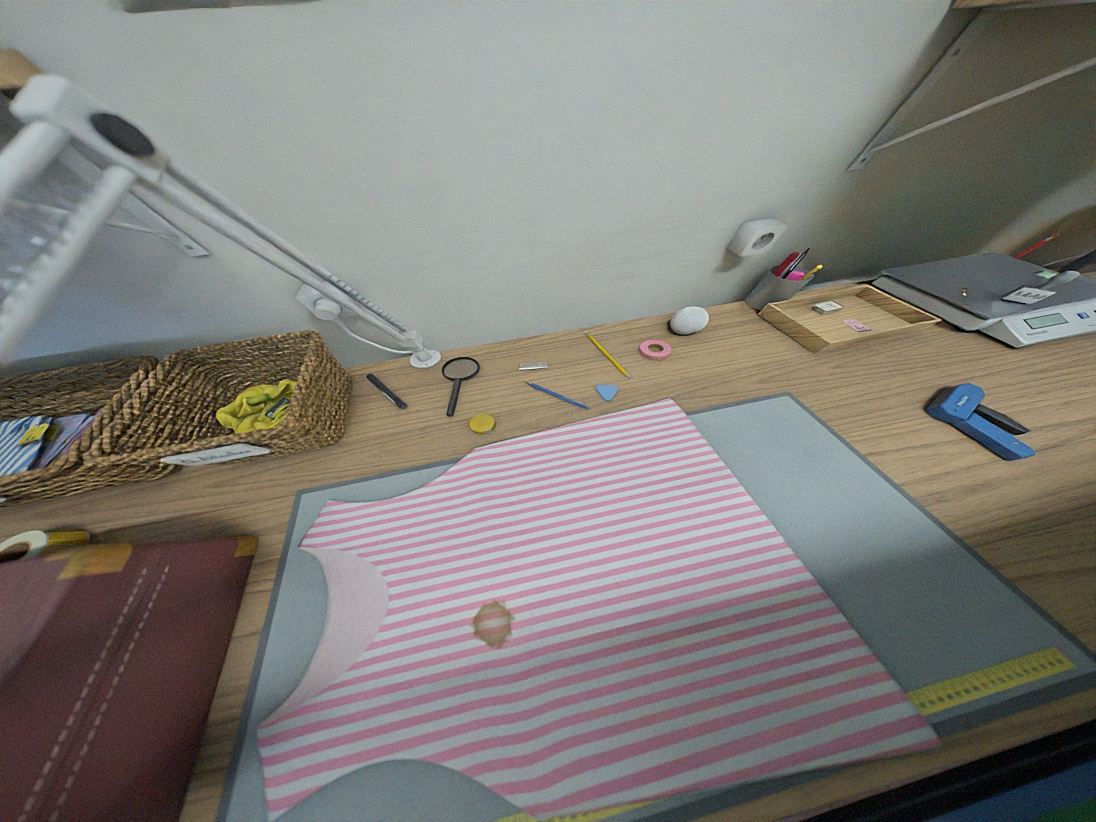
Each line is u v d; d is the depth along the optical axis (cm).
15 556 37.9
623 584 33.6
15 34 22.3
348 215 38.7
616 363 56.8
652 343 59.0
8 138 26.9
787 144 41.7
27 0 21.2
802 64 33.7
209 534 40.5
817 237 60.3
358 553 37.2
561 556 35.8
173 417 43.4
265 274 43.8
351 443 49.0
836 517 37.3
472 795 24.9
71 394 49.9
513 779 25.0
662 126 36.6
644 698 27.7
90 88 25.3
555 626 31.5
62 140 15.5
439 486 42.4
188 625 29.6
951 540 35.0
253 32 24.4
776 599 31.9
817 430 45.5
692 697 27.6
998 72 38.6
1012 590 31.6
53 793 20.0
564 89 31.5
